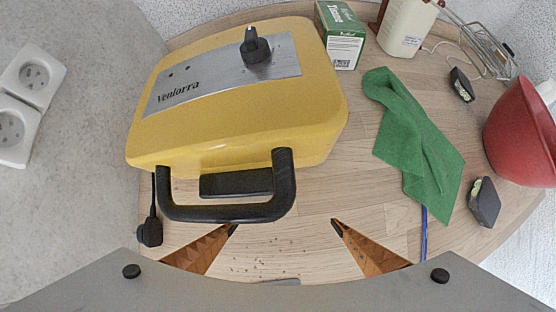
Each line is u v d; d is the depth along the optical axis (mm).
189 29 271
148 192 217
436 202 147
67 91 82
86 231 104
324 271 153
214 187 163
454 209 139
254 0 239
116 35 142
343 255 155
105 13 100
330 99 96
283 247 168
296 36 122
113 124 175
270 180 157
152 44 242
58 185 75
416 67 214
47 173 61
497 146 106
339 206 173
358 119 200
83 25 72
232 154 114
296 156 134
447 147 159
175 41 282
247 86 109
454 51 218
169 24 242
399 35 179
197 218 110
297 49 115
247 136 97
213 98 111
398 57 226
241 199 192
